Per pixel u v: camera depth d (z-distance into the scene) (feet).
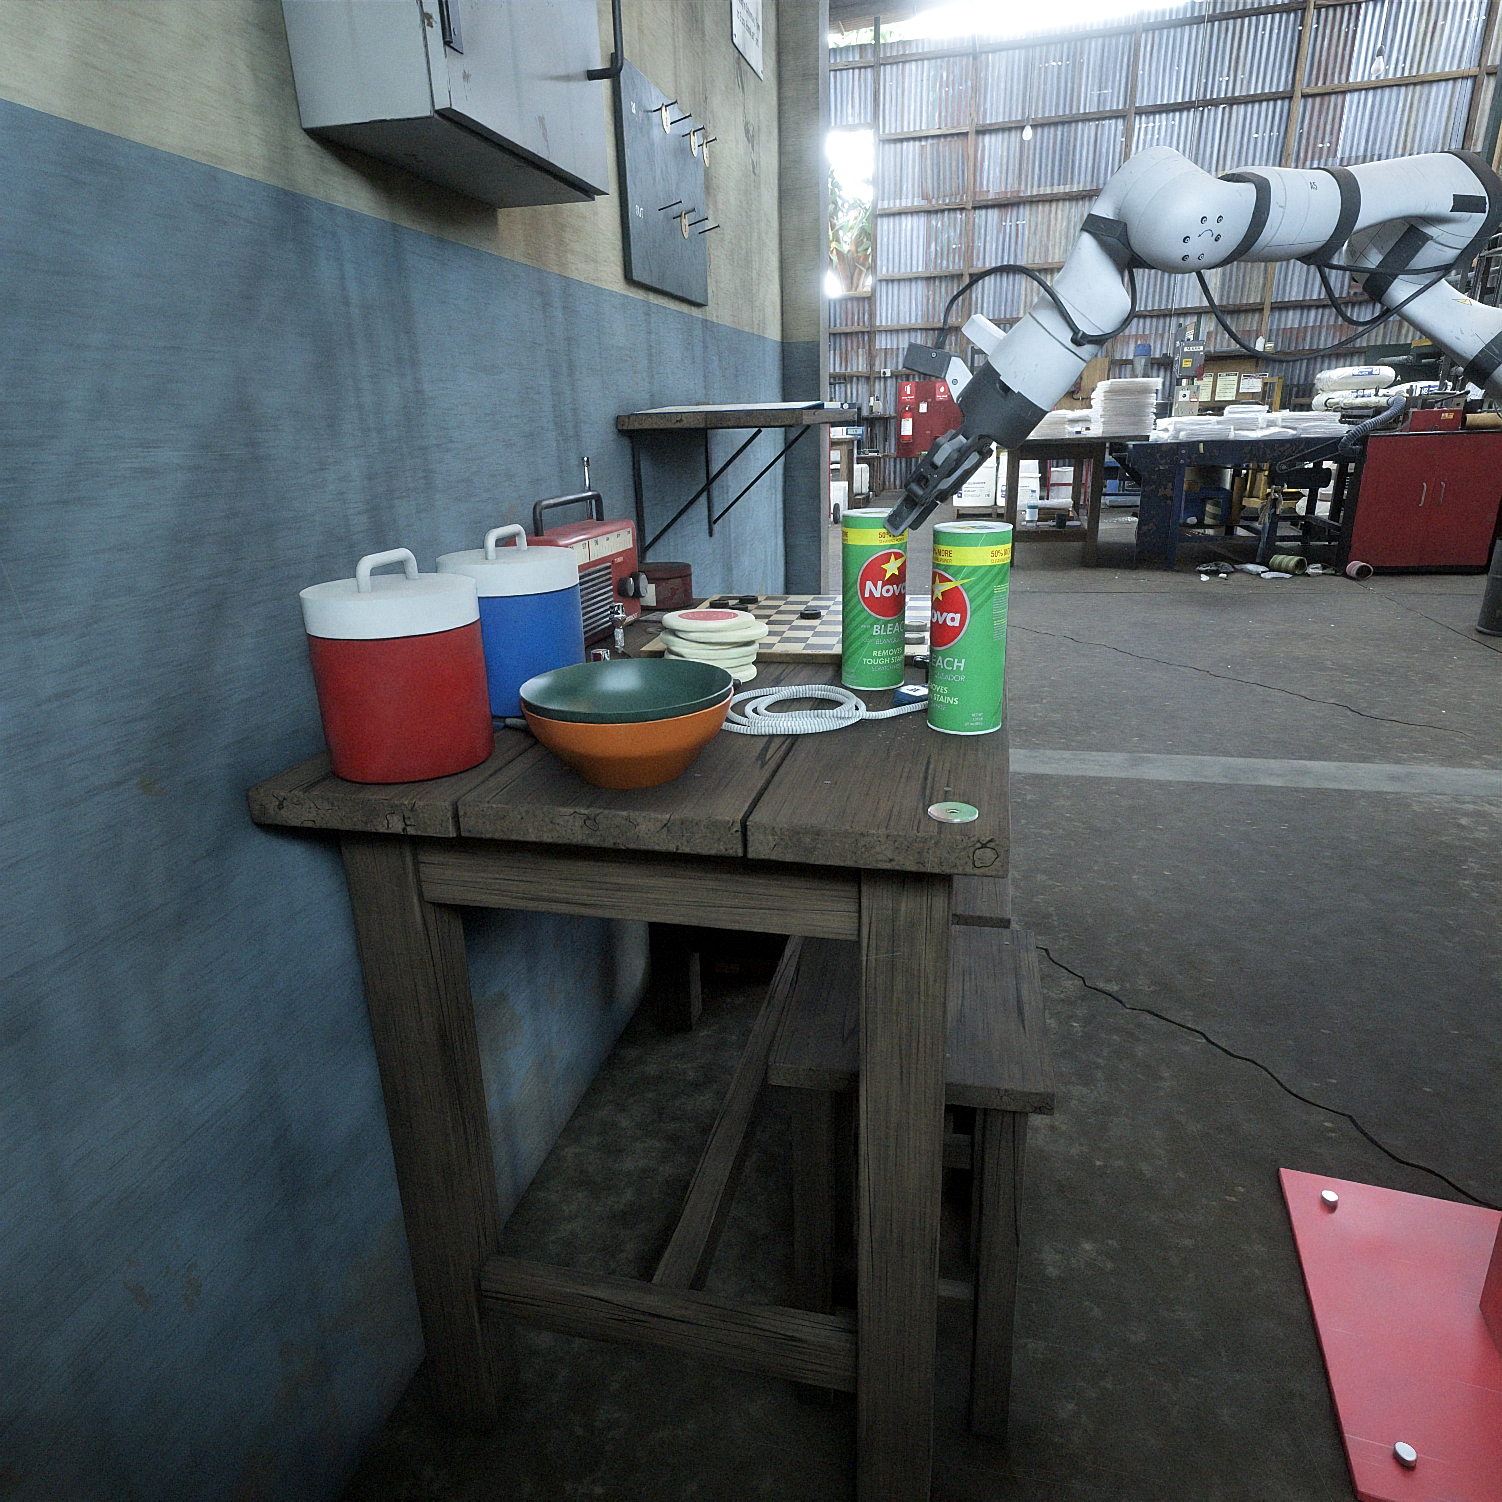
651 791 2.529
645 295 5.500
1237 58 37.506
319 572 2.959
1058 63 38.794
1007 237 41.004
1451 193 2.887
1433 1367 3.600
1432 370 30.191
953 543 2.742
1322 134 37.645
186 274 2.442
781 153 8.503
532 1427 3.508
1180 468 20.237
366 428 3.149
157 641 2.401
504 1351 3.542
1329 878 7.296
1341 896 7.030
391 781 2.622
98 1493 2.383
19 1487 2.184
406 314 3.331
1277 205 2.714
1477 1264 4.013
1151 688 12.280
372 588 2.631
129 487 2.306
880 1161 2.740
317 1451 3.182
